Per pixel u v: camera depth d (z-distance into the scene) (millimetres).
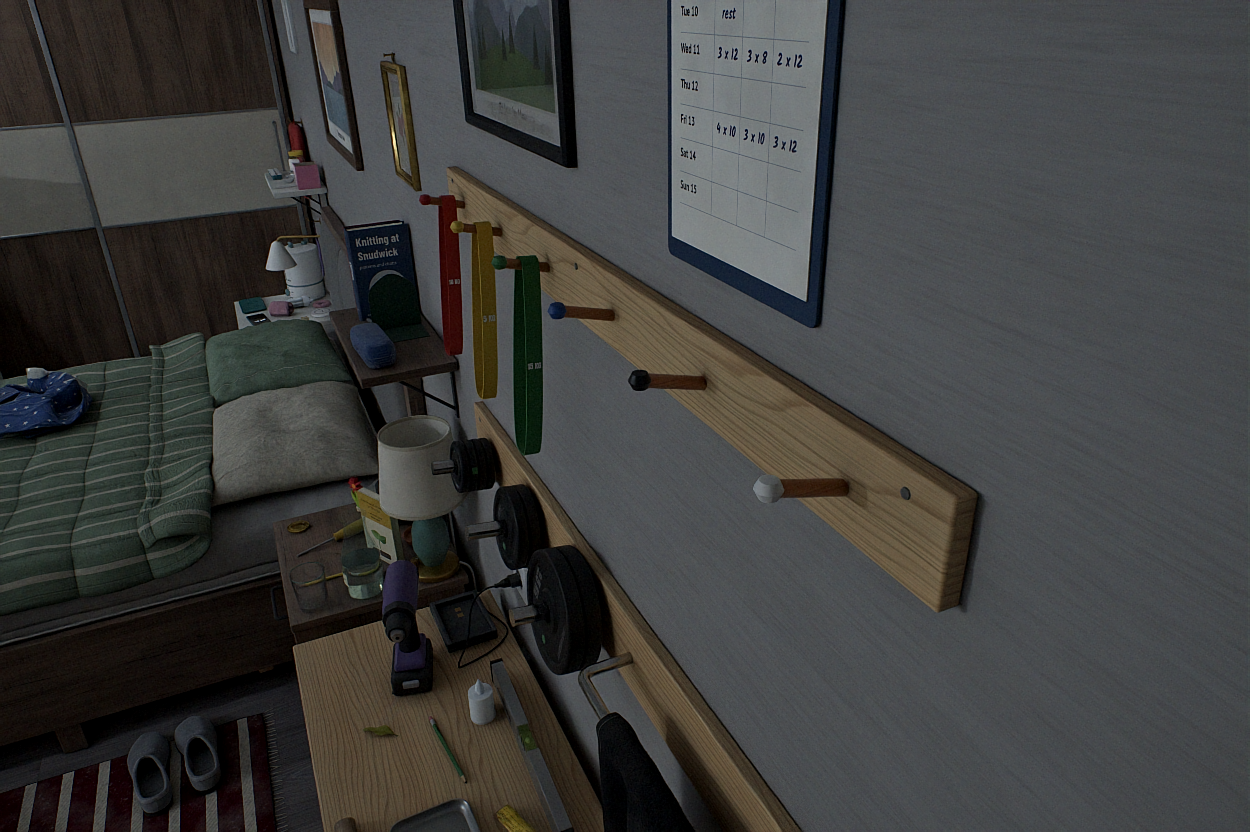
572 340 1138
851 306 593
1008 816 556
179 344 3335
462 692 1664
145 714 2481
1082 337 432
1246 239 352
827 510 637
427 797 1451
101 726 2446
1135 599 435
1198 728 418
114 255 4115
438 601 1874
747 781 878
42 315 4118
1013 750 539
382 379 1777
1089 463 443
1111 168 399
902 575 572
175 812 2175
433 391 2200
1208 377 378
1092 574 456
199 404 2858
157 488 2420
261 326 3320
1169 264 383
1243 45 338
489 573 2022
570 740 1627
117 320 4259
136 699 2363
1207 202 363
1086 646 470
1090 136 405
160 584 2291
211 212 4213
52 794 2235
